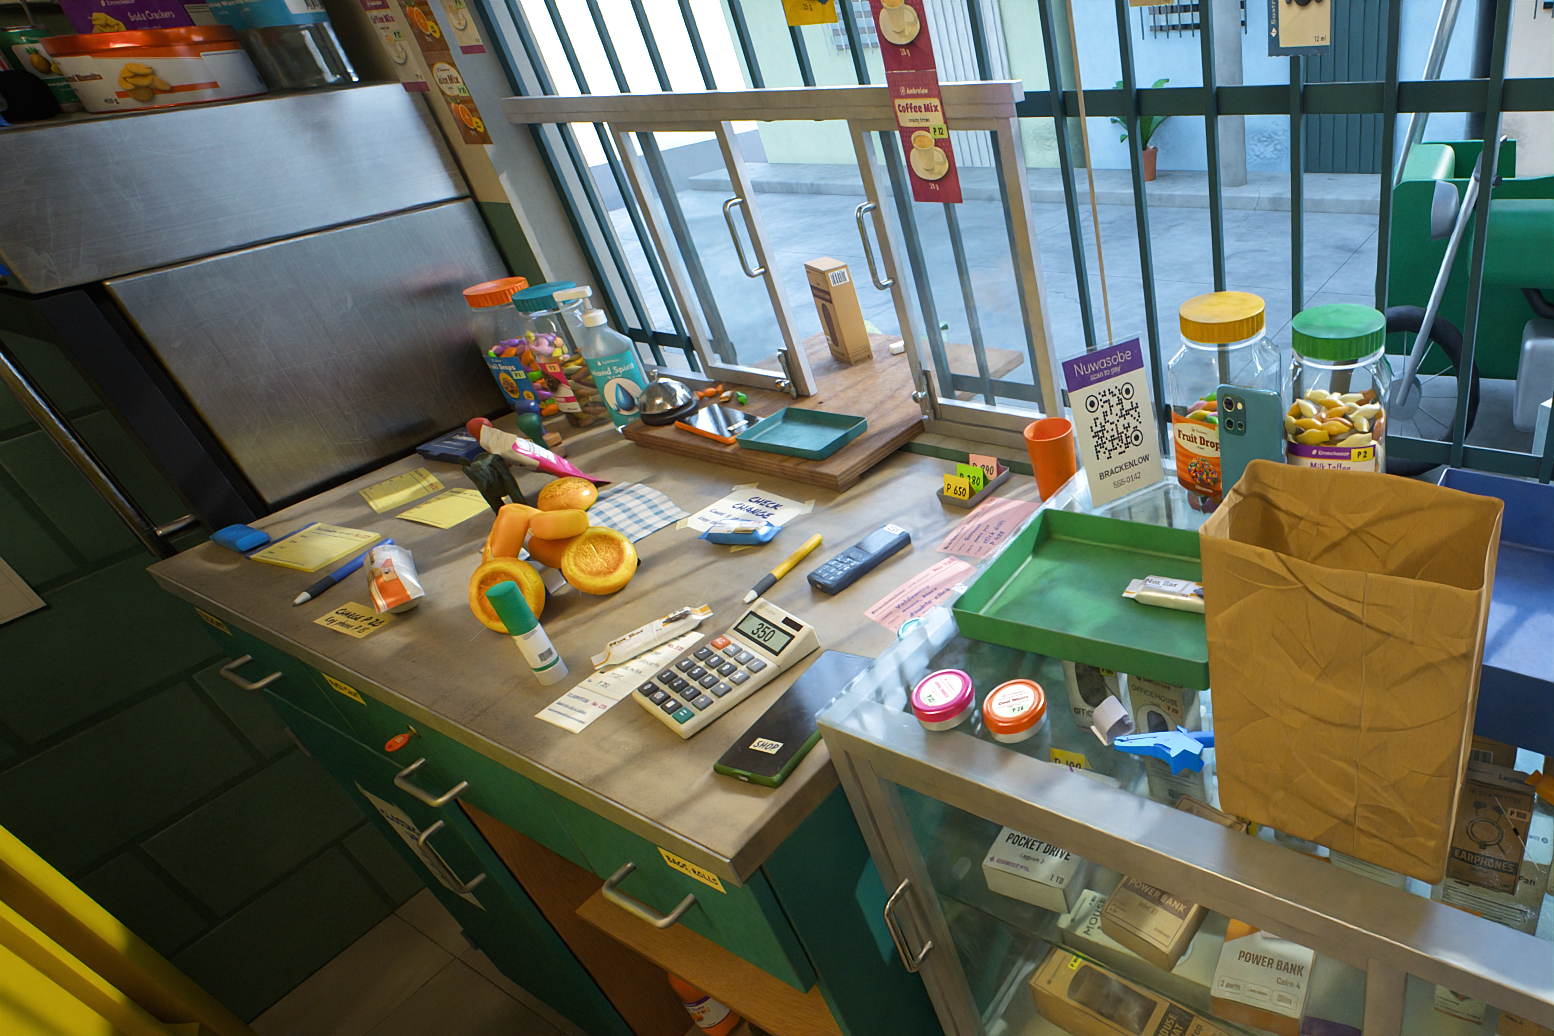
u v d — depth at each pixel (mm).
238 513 1196
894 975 874
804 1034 1075
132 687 1455
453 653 906
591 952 1284
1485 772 750
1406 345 3289
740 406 1320
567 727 797
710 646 860
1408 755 476
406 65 1173
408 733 920
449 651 910
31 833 1382
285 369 1215
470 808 1101
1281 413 736
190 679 1518
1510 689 582
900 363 1421
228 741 1575
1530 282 2704
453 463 1304
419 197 1318
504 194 1356
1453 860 807
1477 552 490
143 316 1088
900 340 1514
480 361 1427
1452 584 509
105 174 1042
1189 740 613
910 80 837
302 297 1218
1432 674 440
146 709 1475
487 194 1376
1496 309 3114
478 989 1696
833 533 1051
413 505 1199
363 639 940
